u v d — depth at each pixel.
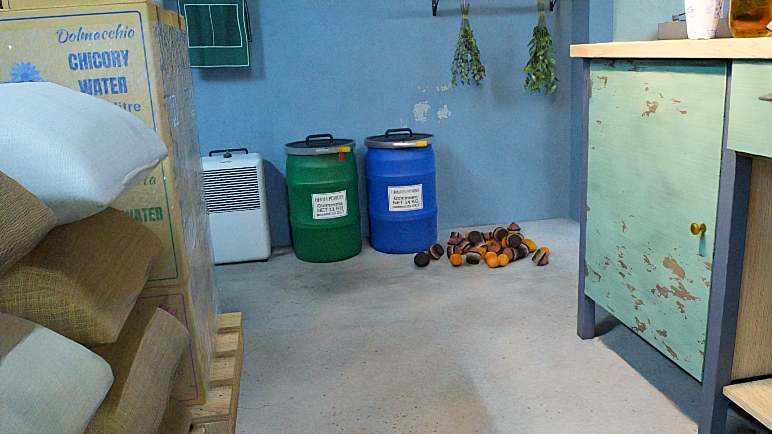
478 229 3.160
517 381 1.705
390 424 1.541
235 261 2.810
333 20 2.866
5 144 0.734
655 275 1.491
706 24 1.319
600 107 1.678
